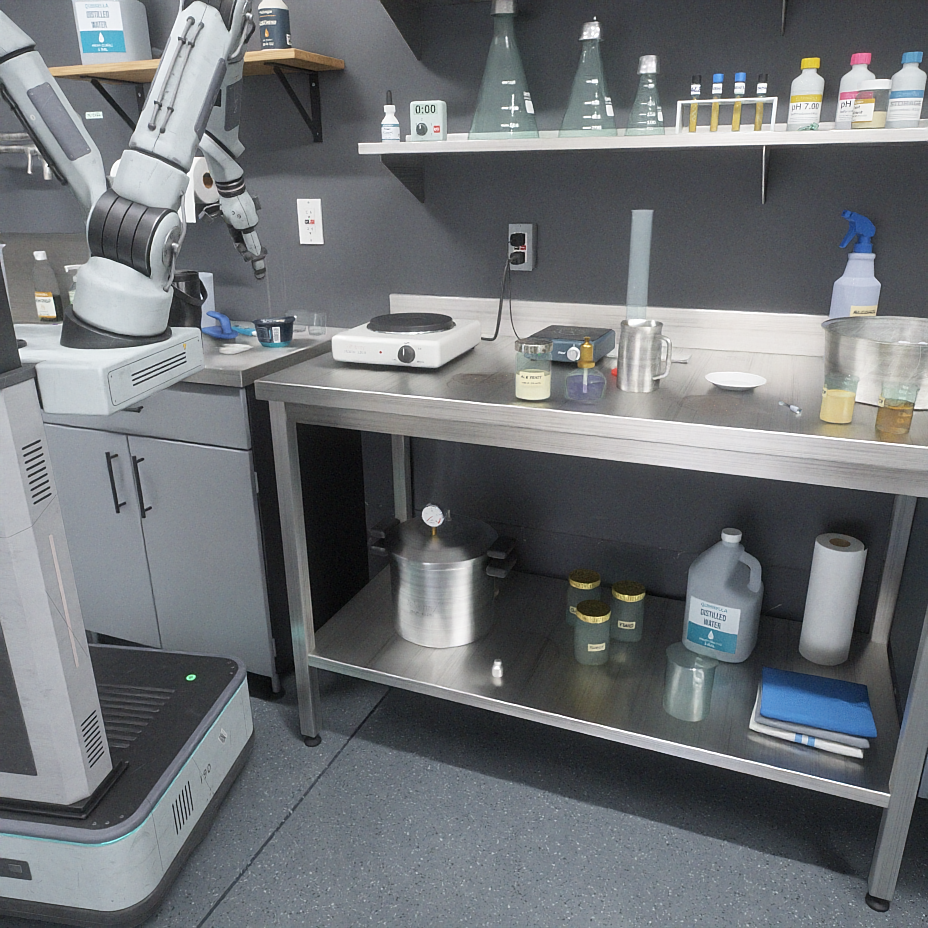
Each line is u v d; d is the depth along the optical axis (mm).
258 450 1826
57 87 1277
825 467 1254
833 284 1695
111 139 2275
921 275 1628
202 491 1885
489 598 1870
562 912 1474
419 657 1805
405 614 1843
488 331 2008
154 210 1253
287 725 1985
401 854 1604
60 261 2430
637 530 2049
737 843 1621
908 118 1442
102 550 2089
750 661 1776
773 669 1640
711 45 1638
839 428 1250
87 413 1201
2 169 2464
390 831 1661
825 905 1482
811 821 1674
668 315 1828
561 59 1755
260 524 1876
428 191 1968
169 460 1893
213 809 1629
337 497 2190
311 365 1707
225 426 1794
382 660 1795
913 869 1557
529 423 1390
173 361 1372
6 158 2444
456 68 1847
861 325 1531
